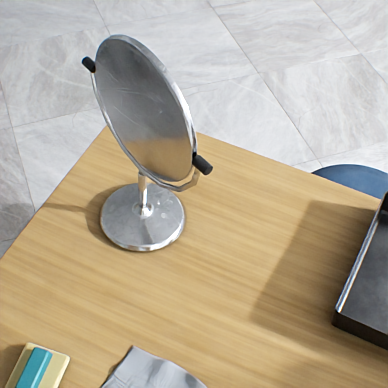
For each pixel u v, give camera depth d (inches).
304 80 90.27
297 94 88.18
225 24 97.87
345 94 88.94
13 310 31.66
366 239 34.18
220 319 32.16
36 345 30.06
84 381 29.50
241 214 36.61
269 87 88.73
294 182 38.43
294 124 84.20
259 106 86.02
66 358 29.73
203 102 85.81
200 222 36.06
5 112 82.45
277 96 87.61
